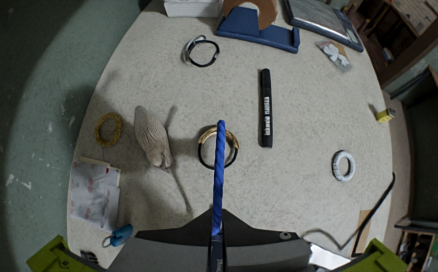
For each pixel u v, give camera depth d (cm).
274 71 25.9
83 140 23.8
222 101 24.6
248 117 23.8
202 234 7.0
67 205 20.4
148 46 28.7
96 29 22.9
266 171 21.6
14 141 10.1
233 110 24.1
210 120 23.8
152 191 21.3
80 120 26.0
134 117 24.4
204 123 23.7
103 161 22.7
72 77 21.2
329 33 27.1
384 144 21.5
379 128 22.5
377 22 100.7
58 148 20.5
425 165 66.1
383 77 98.7
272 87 25.0
